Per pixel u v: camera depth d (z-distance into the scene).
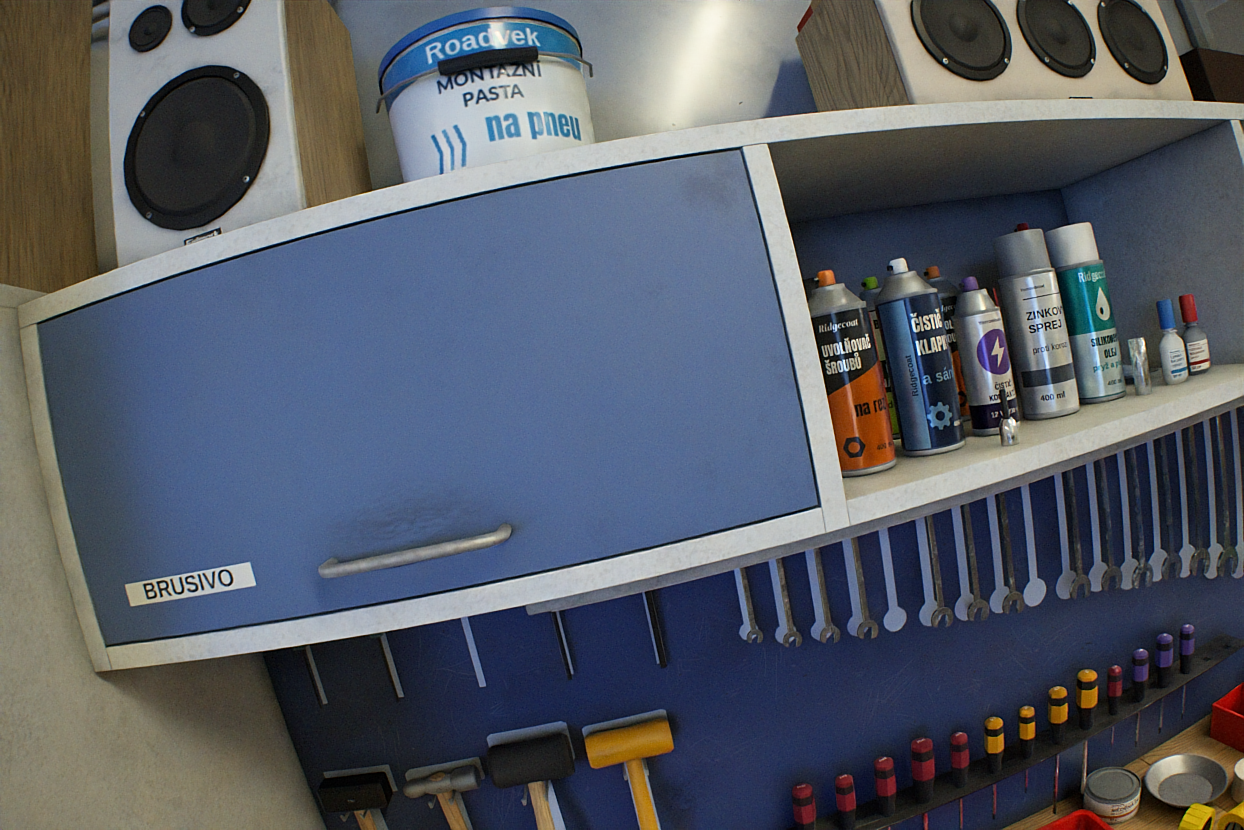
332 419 0.489
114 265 0.808
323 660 0.807
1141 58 0.576
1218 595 0.898
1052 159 0.682
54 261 0.596
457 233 0.492
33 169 0.561
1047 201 0.878
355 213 0.486
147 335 0.477
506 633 0.821
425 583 0.496
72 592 0.477
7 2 0.490
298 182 0.511
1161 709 0.849
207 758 0.608
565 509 0.501
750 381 0.508
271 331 0.484
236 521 0.486
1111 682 0.835
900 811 0.814
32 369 0.470
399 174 0.820
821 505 0.514
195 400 0.481
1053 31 0.561
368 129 0.816
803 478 0.512
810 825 0.797
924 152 0.595
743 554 0.511
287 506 0.488
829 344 0.589
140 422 0.479
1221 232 0.602
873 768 0.858
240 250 0.481
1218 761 0.783
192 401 0.481
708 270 0.504
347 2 0.808
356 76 0.812
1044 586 0.868
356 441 0.491
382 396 0.491
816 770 0.852
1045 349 0.616
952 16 0.553
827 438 0.512
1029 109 0.519
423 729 0.817
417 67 0.573
